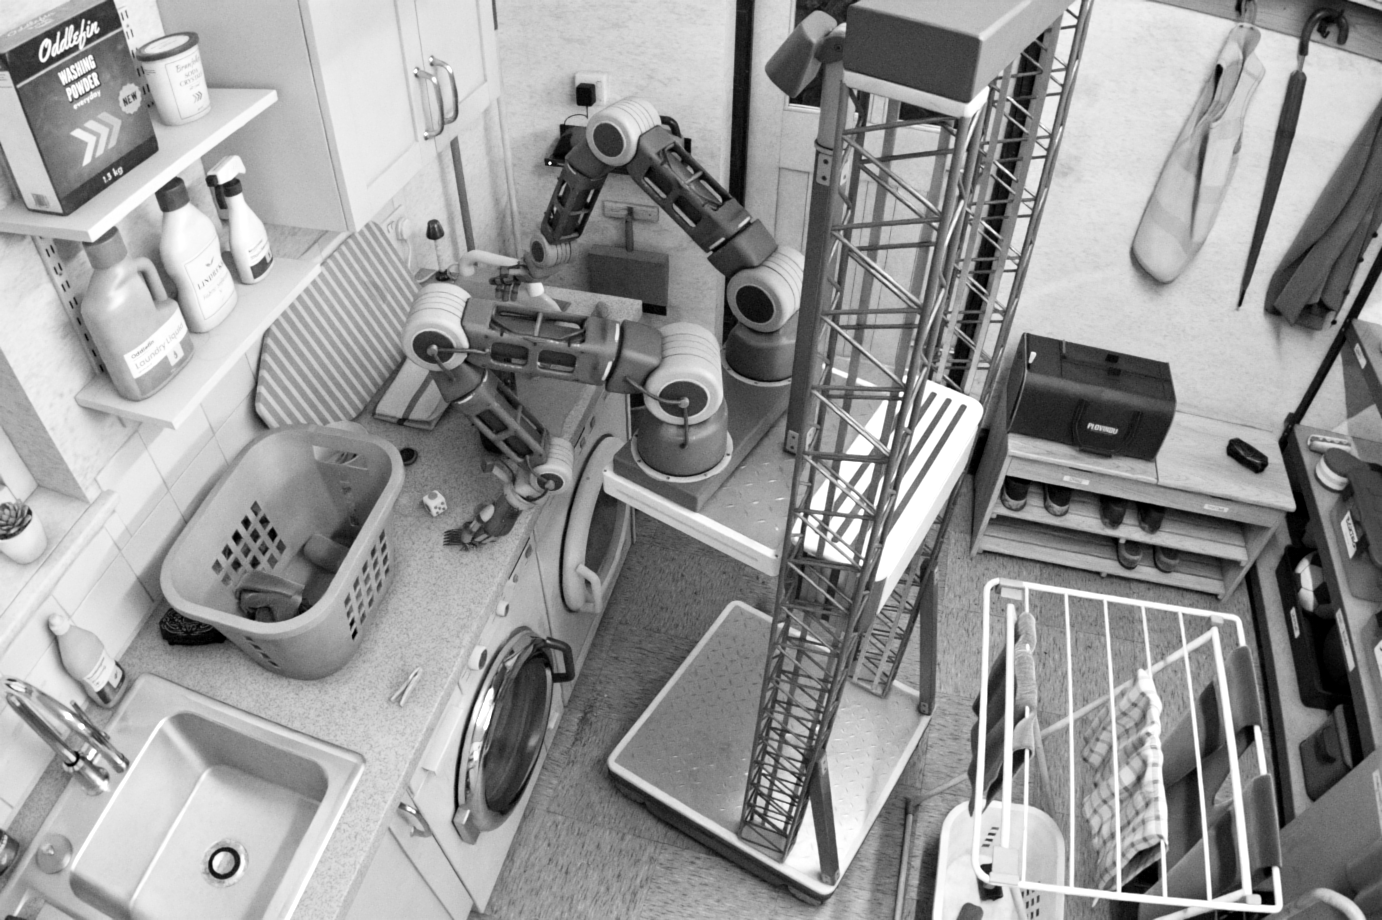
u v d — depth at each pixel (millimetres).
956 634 2560
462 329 1241
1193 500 2364
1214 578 2623
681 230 2720
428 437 1842
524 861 2079
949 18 692
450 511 1697
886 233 2757
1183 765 1511
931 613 1934
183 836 1368
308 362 1776
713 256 1480
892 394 1015
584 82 2414
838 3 3461
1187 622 2560
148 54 1122
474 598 1553
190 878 1314
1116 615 2590
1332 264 1965
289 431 1510
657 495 1430
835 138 796
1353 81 1810
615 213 2719
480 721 1660
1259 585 2494
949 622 2591
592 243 2841
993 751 1498
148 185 1073
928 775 2241
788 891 2026
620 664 2498
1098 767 1537
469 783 1649
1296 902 1218
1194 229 2056
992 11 716
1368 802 1543
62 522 1305
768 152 2666
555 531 2003
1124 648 2503
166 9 1236
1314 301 2048
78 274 1225
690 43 2298
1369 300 2172
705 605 2645
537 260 1702
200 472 1602
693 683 2250
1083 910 1948
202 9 1223
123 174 1090
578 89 2396
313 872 1185
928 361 952
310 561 1575
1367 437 2464
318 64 1251
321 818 1246
